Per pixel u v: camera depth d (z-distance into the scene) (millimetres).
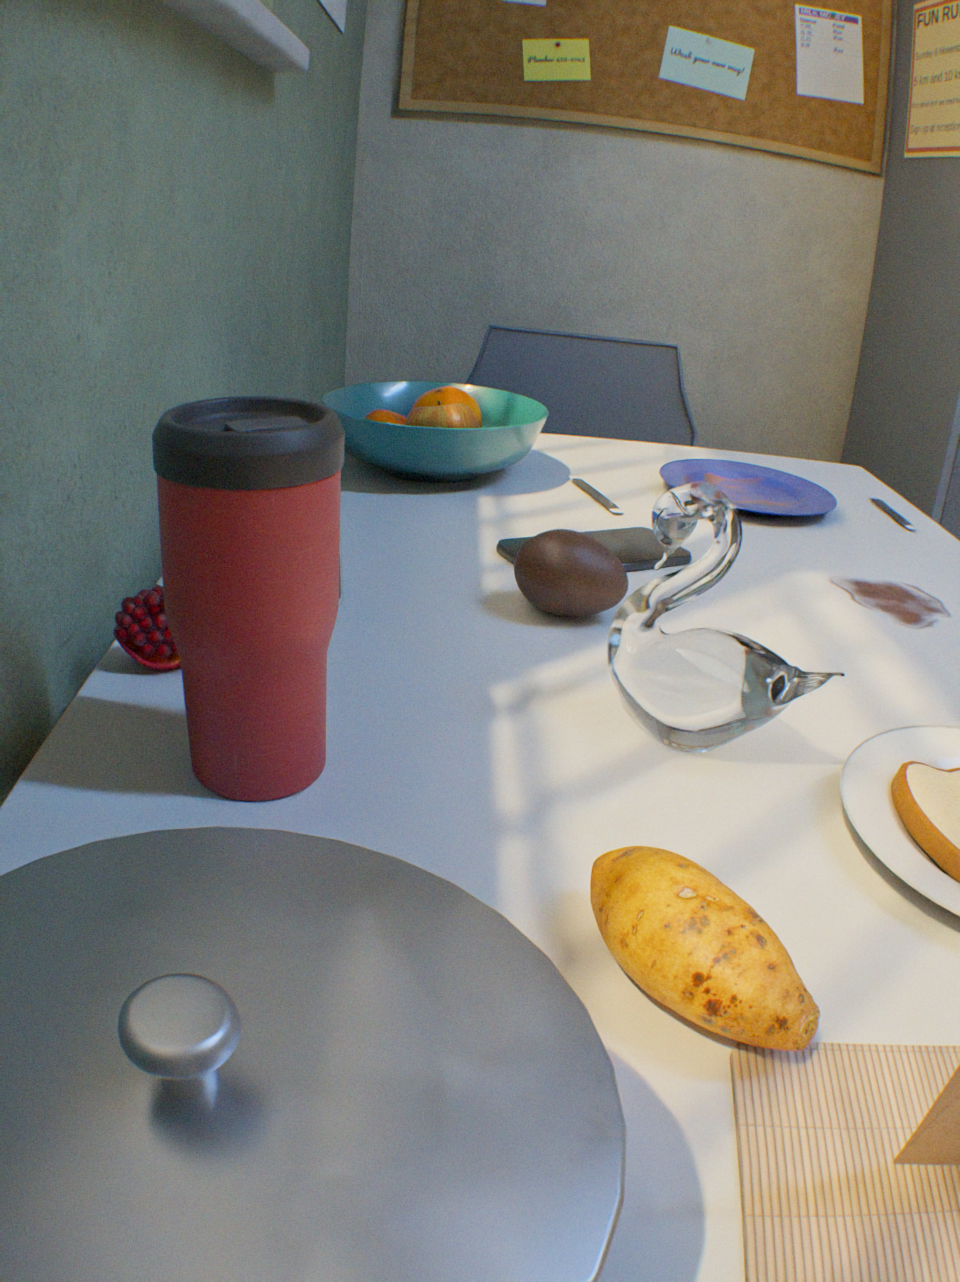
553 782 458
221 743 410
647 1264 232
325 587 393
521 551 622
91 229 479
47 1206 134
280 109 932
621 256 1758
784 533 851
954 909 360
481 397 1007
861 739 516
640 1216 248
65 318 465
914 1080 292
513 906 375
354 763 460
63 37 374
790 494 958
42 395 450
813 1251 231
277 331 1095
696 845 419
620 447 1096
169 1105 159
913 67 1442
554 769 469
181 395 716
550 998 197
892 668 605
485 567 709
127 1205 137
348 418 838
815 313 1806
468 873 392
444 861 398
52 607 494
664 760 483
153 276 606
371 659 561
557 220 1724
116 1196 139
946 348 1459
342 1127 160
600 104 1596
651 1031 318
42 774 426
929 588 755
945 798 432
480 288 1787
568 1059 181
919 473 1576
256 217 902
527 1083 175
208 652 384
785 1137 272
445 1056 179
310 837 242
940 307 1470
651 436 1575
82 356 499
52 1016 174
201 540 360
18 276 397
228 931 205
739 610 673
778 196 1693
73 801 410
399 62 1568
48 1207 133
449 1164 155
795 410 1905
